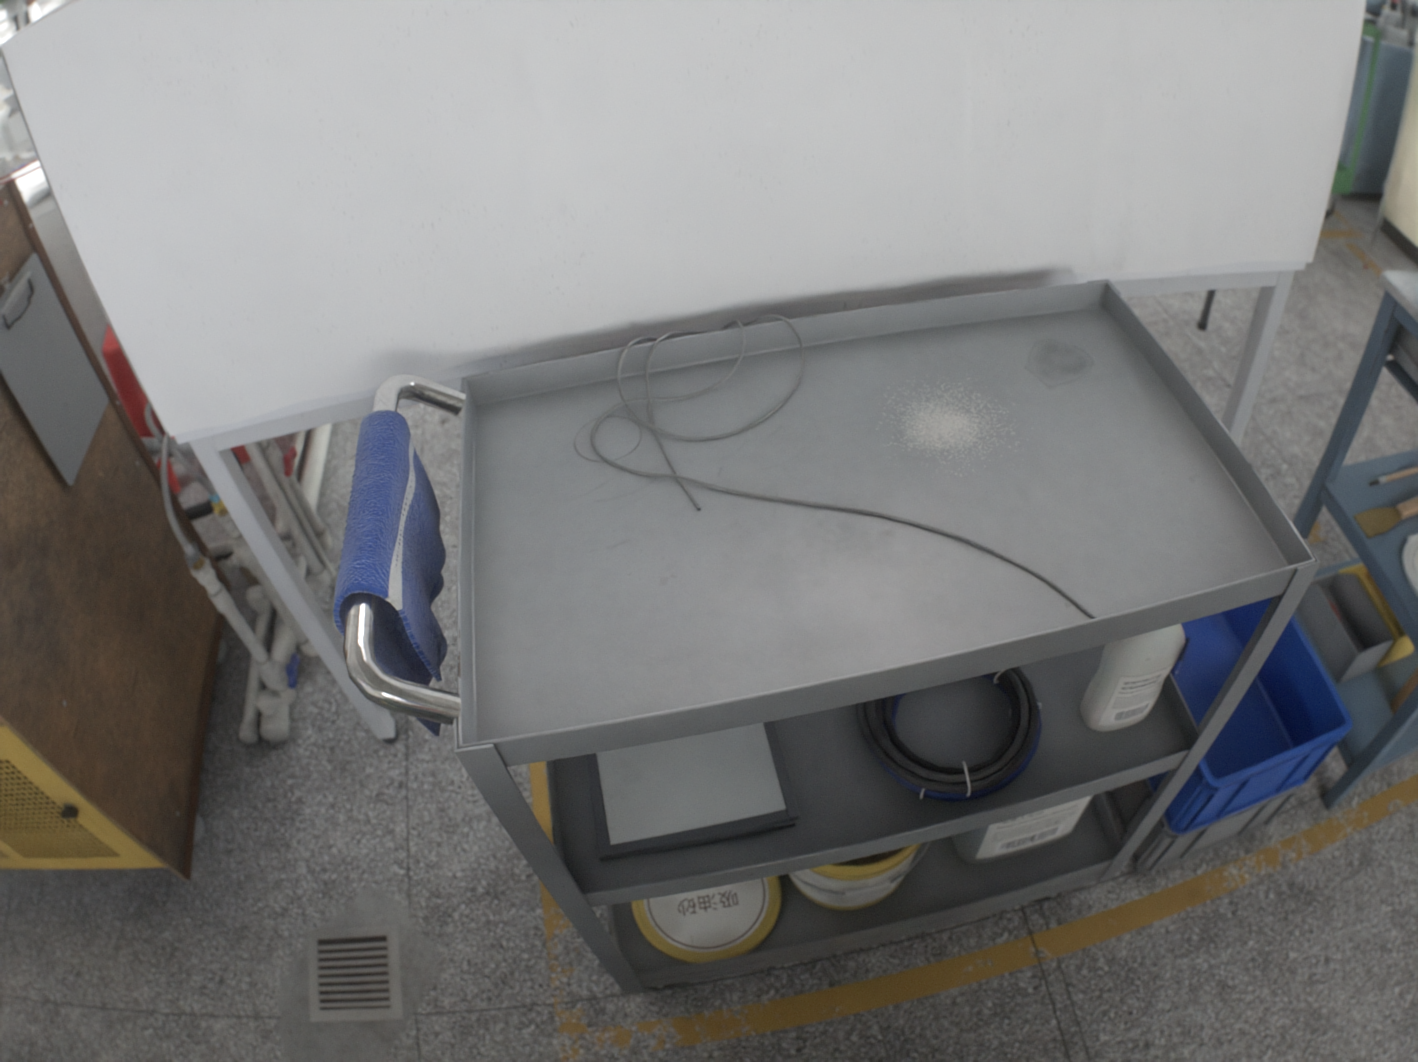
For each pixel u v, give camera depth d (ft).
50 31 2.032
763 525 2.654
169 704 4.774
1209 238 3.472
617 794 3.197
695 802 3.154
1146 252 3.488
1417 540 3.835
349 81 2.531
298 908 4.612
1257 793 3.919
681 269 3.284
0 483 3.393
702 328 3.538
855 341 3.195
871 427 2.891
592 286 3.275
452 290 3.213
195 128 2.492
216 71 2.357
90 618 4.081
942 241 3.386
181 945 4.415
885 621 2.395
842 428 2.898
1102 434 2.794
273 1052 3.994
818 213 3.217
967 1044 3.894
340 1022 4.142
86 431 4.212
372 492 2.403
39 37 2.030
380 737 5.287
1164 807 3.368
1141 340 3.027
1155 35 2.747
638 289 3.317
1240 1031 3.640
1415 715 3.601
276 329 3.151
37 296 3.734
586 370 3.122
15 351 3.523
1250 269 3.657
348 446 7.271
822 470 2.781
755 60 2.747
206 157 2.581
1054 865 3.919
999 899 3.789
